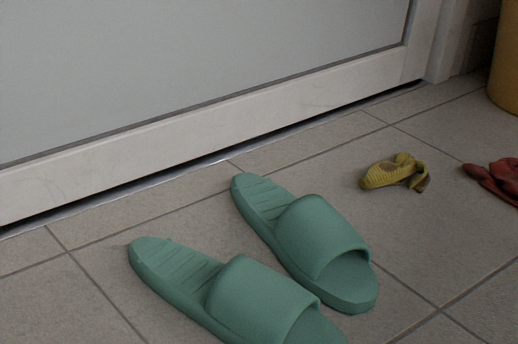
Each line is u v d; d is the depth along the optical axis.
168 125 0.882
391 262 0.747
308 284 0.702
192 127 0.907
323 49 0.998
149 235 0.806
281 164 0.936
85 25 0.761
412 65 1.123
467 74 1.187
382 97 1.107
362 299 0.667
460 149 0.957
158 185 0.899
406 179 0.893
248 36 0.903
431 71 1.146
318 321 0.642
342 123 1.035
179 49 0.850
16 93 0.755
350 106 1.080
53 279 0.742
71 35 0.757
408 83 1.153
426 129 1.012
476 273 0.723
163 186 0.896
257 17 0.896
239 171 0.923
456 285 0.708
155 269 0.717
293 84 0.978
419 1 1.051
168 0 0.805
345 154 0.954
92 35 0.772
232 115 0.938
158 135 0.881
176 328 0.672
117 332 0.670
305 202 0.742
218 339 0.657
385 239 0.783
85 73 0.791
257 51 0.925
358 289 0.679
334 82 1.028
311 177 0.905
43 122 0.792
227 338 0.644
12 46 0.725
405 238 0.783
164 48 0.836
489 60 1.216
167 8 0.810
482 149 0.956
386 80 1.102
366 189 0.860
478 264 0.736
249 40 0.907
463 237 0.780
